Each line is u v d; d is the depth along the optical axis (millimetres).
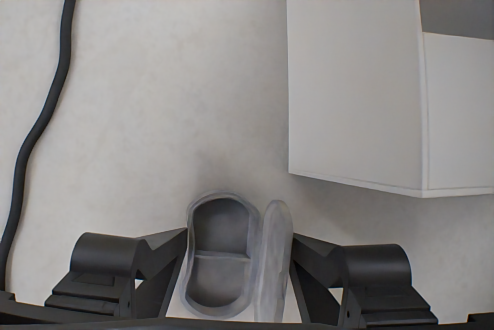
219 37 198
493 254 200
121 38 196
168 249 145
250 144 196
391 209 198
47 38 193
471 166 88
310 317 129
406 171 93
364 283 98
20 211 183
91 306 90
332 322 126
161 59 196
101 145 191
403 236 197
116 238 113
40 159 189
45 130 190
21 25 193
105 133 192
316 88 159
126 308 101
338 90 137
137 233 189
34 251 186
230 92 197
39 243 186
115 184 190
